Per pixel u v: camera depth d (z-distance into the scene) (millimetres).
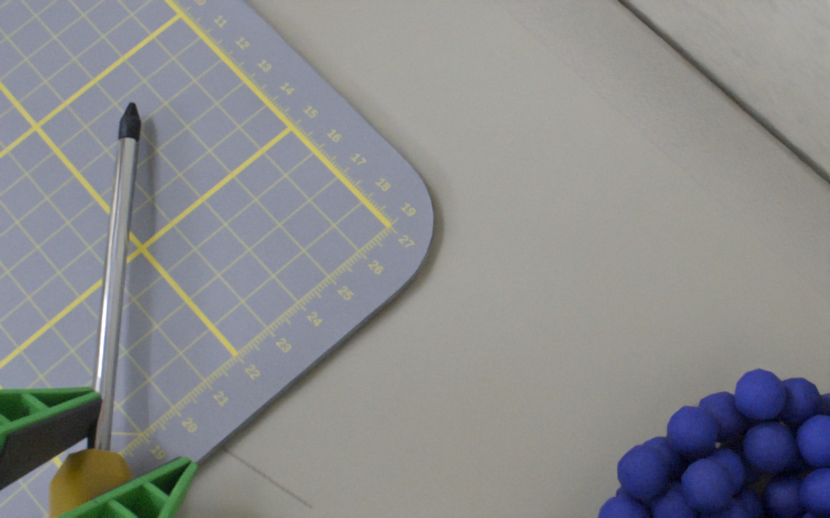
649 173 417
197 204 411
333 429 388
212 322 397
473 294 403
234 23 435
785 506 366
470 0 440
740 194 414
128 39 433
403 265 403
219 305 399
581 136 422
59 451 364
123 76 428
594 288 403
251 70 428
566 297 402
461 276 405
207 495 381
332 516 379
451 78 430
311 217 409
